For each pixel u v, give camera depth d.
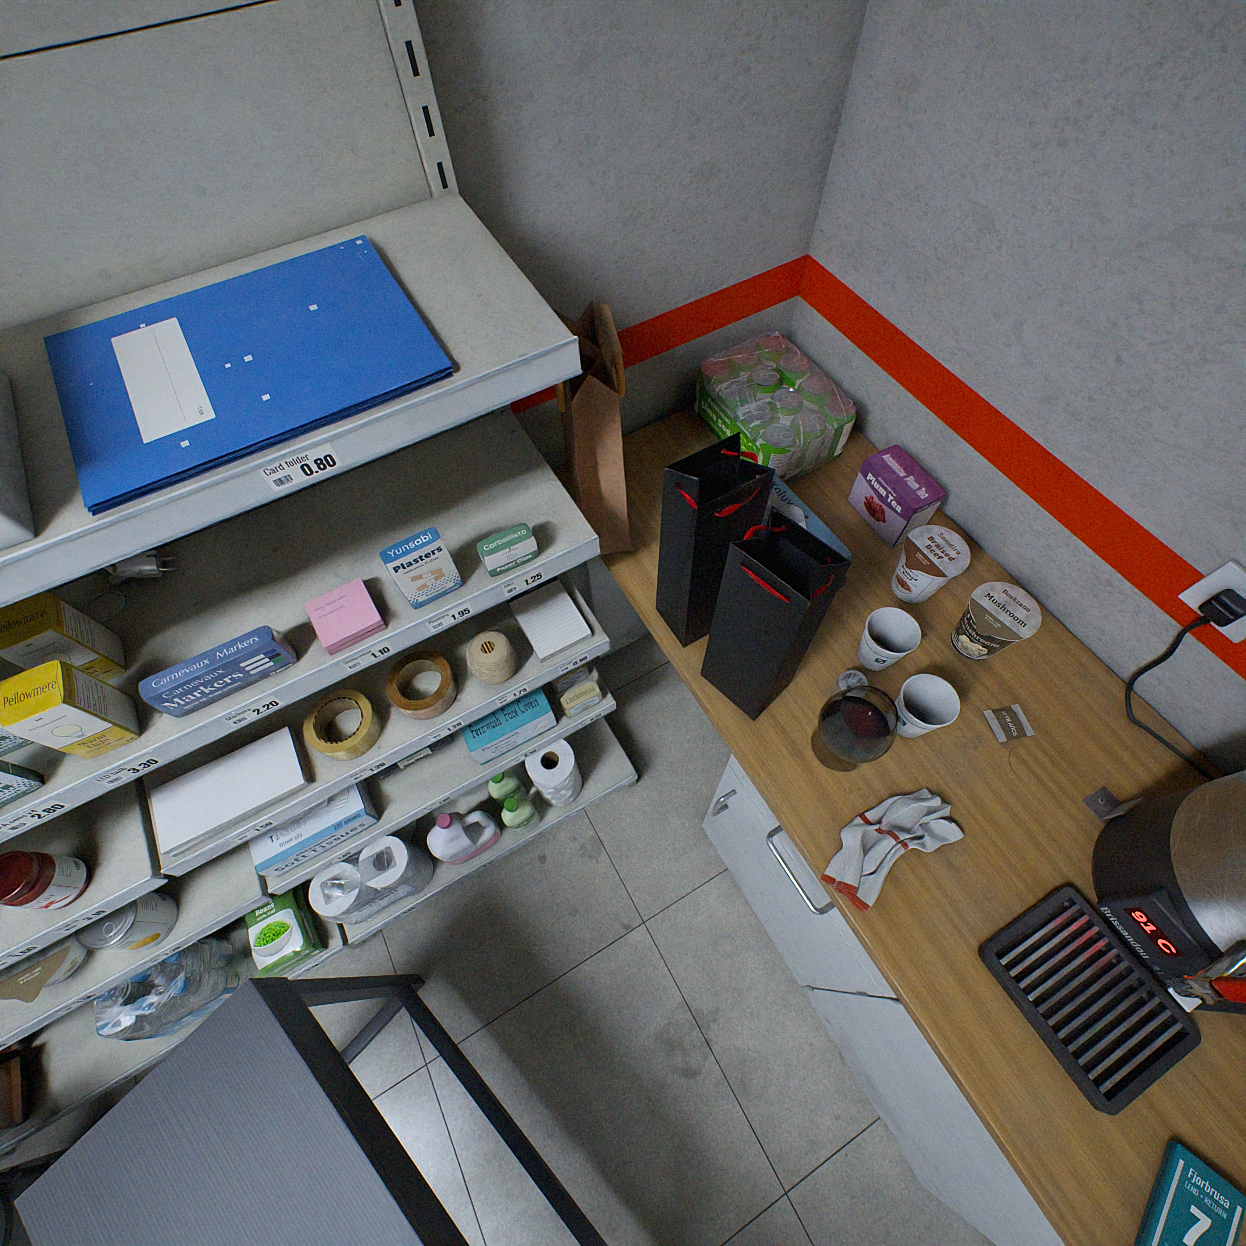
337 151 0.655
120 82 0.548
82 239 0.611
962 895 0.854
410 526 0.905
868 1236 1.356
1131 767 0.929
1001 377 0.944
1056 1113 0.745
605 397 0.856
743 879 1.503
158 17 0.532
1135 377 0.790
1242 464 0.736
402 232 0.697
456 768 1.384
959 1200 1.123
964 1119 0.906
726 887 1.679
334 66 0.606
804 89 0.921
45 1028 1.455
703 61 0.822
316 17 0.576
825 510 1.165
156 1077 0.868
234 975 1.429
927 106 0.864
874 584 1.087
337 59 0.603
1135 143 0.691
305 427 0.552
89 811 1.044
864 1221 1.367
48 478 0.540
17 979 1.149
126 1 0.518
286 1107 0.848
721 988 1.571
